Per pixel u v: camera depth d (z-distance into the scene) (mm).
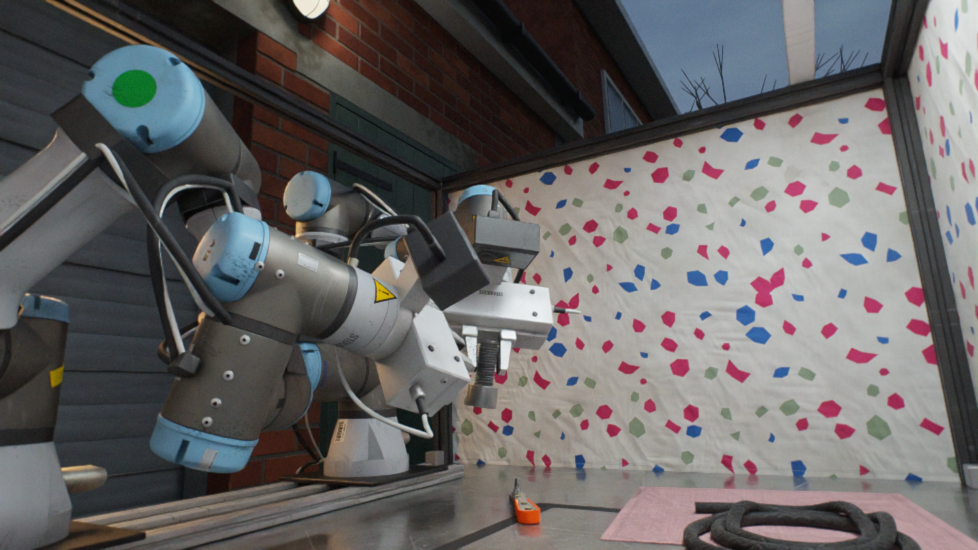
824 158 909
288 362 435
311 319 398
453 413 1182
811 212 905
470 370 553
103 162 369
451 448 1163
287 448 1615
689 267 987
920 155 819
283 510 633
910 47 781
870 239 858
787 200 926
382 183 2149
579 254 1097
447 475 918
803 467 853
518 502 645
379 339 436
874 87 883
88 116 372
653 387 984
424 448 2156
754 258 937
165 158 406
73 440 1379
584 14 6029
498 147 3044
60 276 1393
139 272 1550
